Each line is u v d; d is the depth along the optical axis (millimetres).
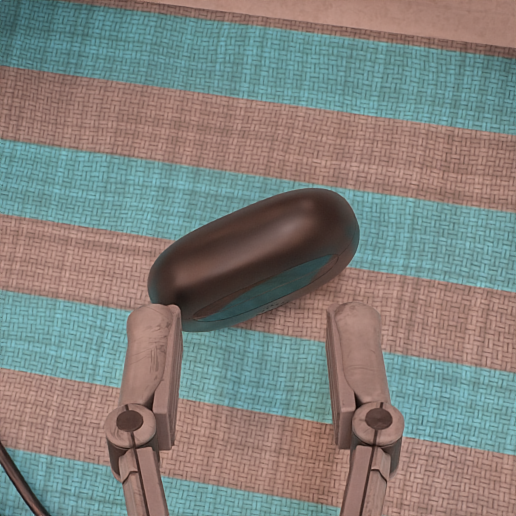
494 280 327
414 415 325
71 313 339
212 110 343
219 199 339
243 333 333
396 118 337
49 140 347
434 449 323
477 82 336
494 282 327
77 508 331
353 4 344
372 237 333
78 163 345
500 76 335
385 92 338
